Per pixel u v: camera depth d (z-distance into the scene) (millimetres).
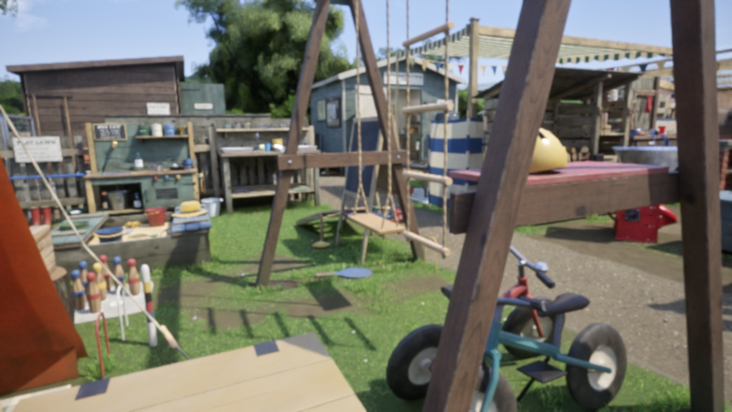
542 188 929
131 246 2777
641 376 1576
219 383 872
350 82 8831
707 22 987
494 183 800
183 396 832
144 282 1814
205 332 1992
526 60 782
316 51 2446
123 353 1813
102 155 4524
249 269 2910
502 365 1667
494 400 1165
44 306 1434
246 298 2390
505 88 821
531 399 1454
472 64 4323
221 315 2176
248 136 5169
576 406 1413
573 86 4406
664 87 8771
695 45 1002
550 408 1405
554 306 1289
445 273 2744
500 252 809
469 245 832
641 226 3437
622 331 1926
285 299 2371
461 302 822
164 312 2214
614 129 4573
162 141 4753
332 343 1866
